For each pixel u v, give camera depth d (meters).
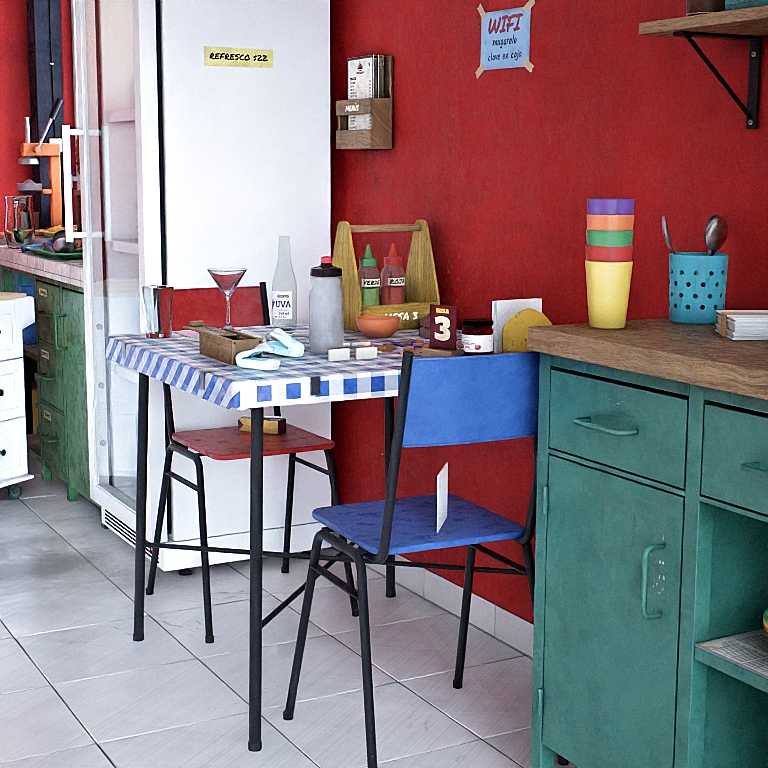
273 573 3.760
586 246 2.273
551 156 2.910
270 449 3.257
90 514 4.391
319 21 3.662
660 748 2.104
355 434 3.837
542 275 2.972
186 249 3.570
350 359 2.747
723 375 1.881
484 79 3.119
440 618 3.389
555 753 2.609
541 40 2.912
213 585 3.650
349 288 3.226
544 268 2.963
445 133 3.288
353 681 2.972
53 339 4.585
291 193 3.694
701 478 1.980
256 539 2.565
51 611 3.432
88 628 3.307
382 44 3.533
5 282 5.179
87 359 4.059
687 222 2.544
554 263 2.929
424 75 3.356
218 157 3.577
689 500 2.003
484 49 3.108
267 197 3.661
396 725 2.738
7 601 3.510
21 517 4.350
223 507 3.729
